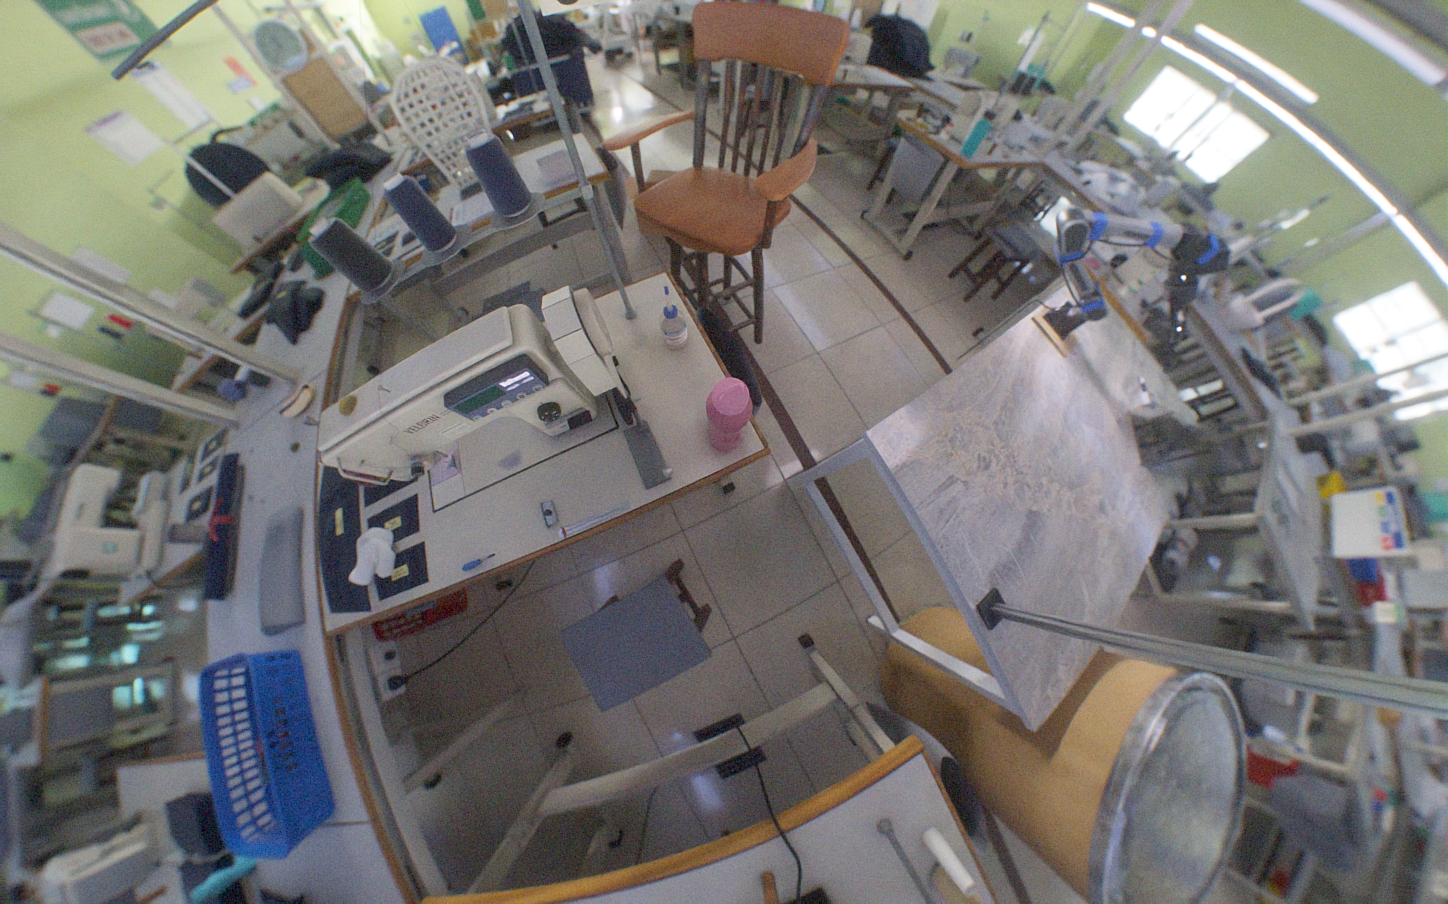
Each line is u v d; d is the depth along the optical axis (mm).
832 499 1254
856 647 1024
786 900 255
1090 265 843
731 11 498
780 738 896
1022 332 660
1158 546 880
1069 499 491
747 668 1010
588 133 2612
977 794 423
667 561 1170
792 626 1068
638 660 671
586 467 563
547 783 651
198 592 879
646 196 862
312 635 396
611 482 553
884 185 1638
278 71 690
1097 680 349
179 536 372
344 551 476
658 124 726
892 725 551
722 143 832
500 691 939
